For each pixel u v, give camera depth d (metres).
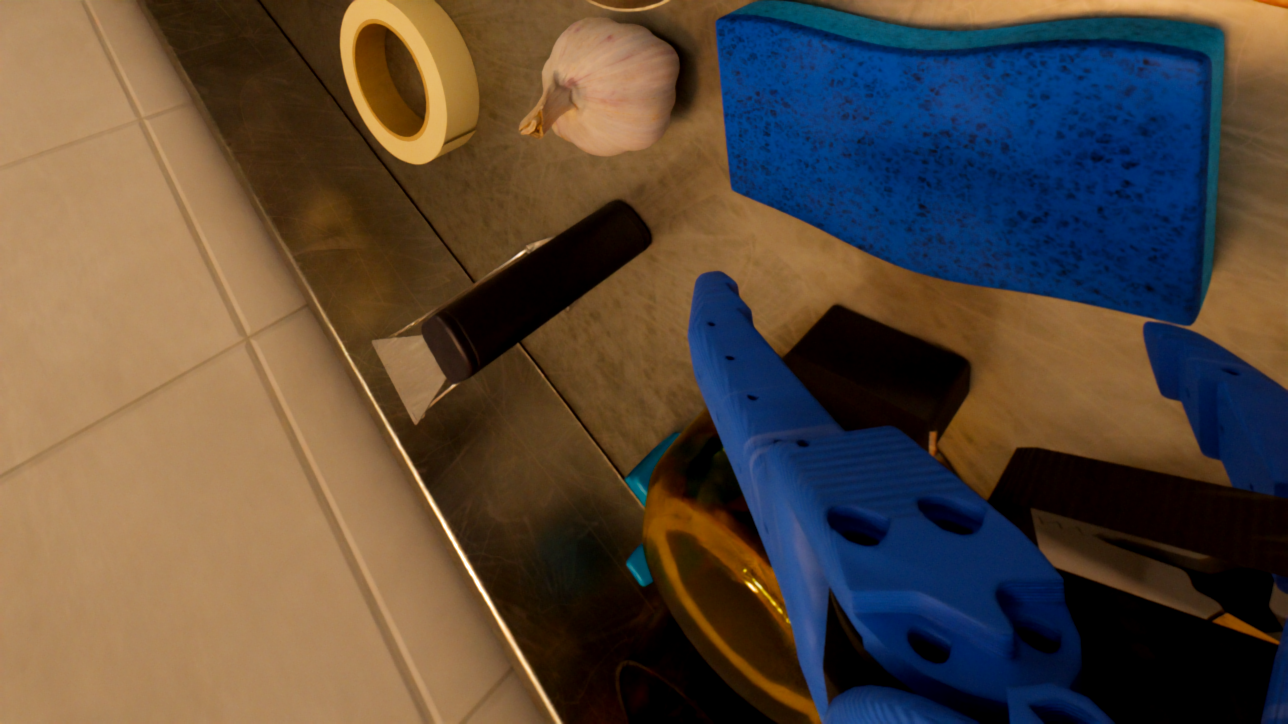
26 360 0.375
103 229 0.444
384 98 0.438
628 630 0.300
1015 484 0.079
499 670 0.303
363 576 0.322
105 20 0.604
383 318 0.397
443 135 0.365
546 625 0.297
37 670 0.282
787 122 0.199
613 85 0.238
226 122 0.497
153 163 0.491
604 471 0.349
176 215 0.460
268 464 0.353
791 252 0.237
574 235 0.279
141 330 0.397
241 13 0.598
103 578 0.308
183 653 0.293
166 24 0.572
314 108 0.521
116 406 0.364
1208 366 0.097
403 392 0.303
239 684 0.288
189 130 0.520
